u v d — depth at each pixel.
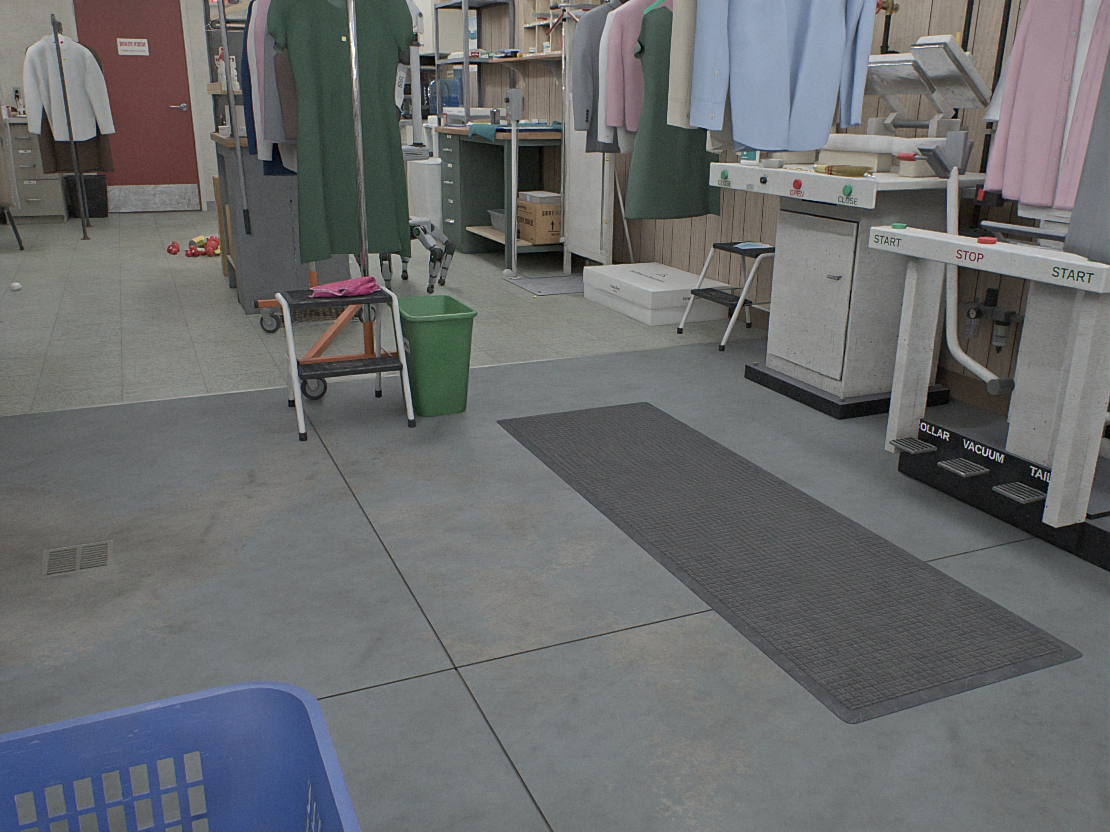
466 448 3.150
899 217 3.376
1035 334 2.643
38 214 8.470
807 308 3.621
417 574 2.312
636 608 2.166
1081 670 1.948
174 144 9.355
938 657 1.976
